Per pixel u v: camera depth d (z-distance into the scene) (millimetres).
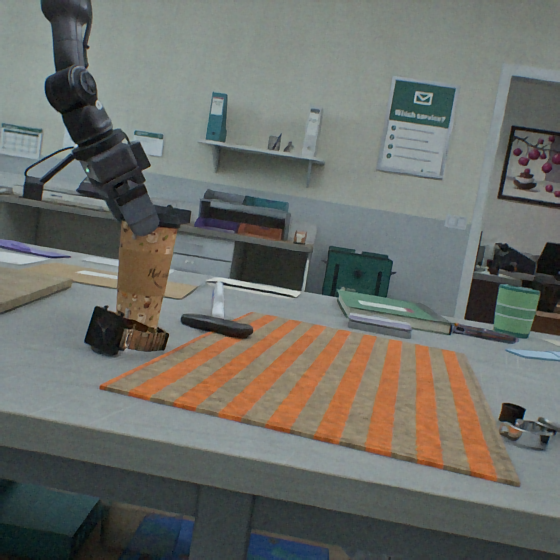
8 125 4682
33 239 4666
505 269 7244
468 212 4462
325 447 561
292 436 575
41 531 1310
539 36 4314
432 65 4392
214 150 4371
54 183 4585
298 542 1563
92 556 1364
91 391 607
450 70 4385
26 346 726
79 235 4668
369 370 872
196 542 585
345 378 803
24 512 1488
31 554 1316
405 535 572
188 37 4518
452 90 4389
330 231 4557
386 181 4491
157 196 4642
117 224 4636
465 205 4459
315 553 1525
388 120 4440
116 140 821
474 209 4445
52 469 596
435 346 1179
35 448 526
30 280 1071
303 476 508
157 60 4552
